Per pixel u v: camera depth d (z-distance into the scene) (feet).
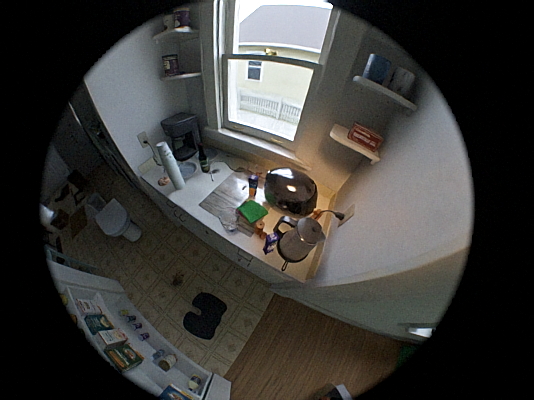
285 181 2.026
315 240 1.543
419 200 0.592
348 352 2.923
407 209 0.683
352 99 1.453
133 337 2.286
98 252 3.942
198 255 4.725
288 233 1.889
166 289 3.828
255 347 3.121
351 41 0.863
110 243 4.307
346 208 1.851
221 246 3.410
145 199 5.884
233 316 3.657
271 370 2.678
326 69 1.297
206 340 3.091
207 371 2.474
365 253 0.959
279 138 2.732
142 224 5.099
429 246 0.417
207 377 2.244
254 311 3.816
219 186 2.859
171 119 2.562
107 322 1.818
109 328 1.720
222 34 1.504
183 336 3.040
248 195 2.788
